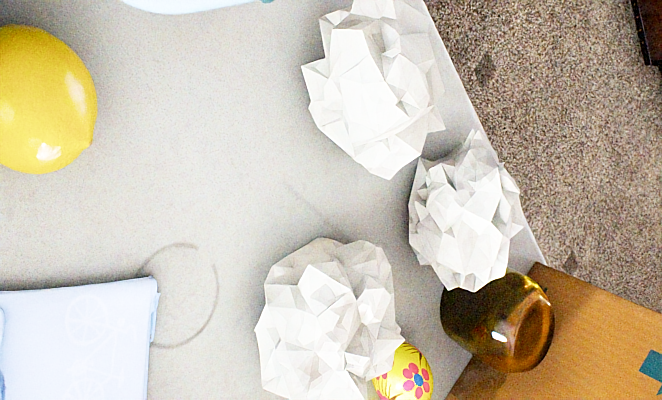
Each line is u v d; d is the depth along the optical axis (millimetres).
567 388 523
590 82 1860
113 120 367
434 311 559
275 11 414
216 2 80
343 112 410
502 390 557
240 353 448
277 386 417
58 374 365
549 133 1791
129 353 385
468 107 537
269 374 414
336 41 389
